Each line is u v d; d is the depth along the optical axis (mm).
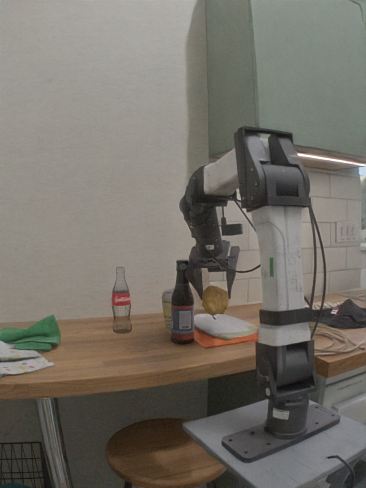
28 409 1113
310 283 1477
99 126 1140
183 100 1235
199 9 1226
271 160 600
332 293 1515
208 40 1227
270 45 981
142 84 1178
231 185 684
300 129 1034
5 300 1072
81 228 1147
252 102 1003
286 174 537
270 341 523
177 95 1225
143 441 891
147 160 1207
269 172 528
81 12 1072
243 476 432
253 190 535
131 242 1209
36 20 1019
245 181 553
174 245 1262
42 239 1104
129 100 1167
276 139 581
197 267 845
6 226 1059
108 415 1218
